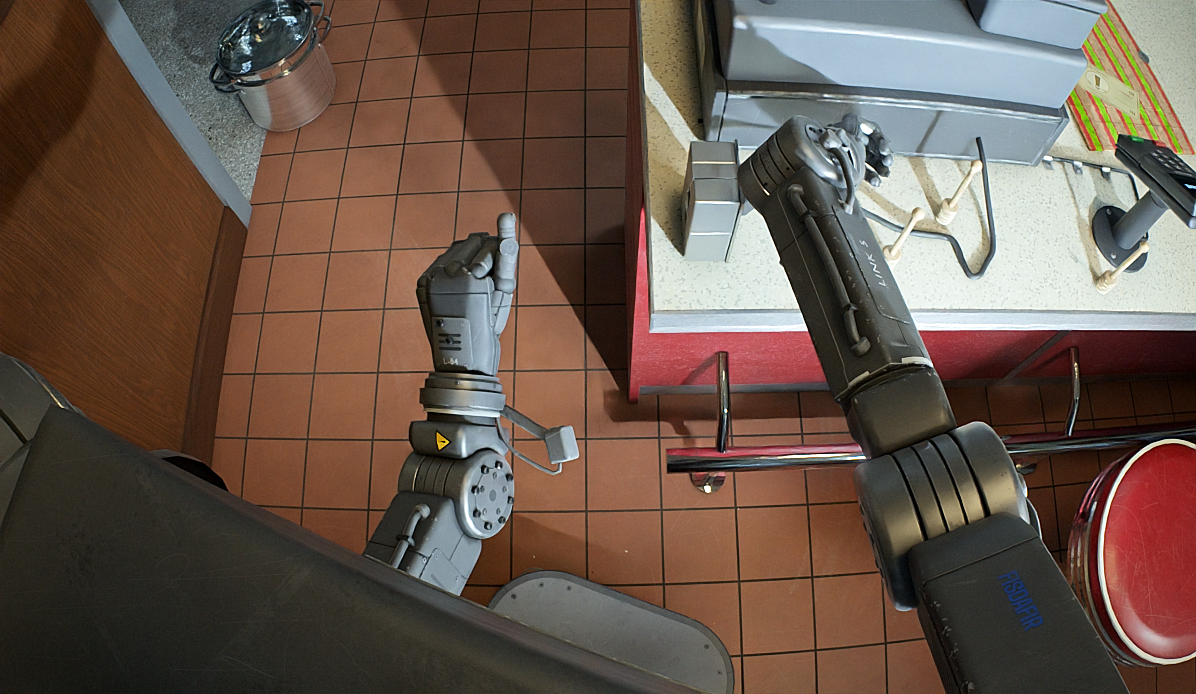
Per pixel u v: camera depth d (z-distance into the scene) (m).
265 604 0.128
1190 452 0.978
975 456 0.407
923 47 0.688
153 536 0.131
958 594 0.329
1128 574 0.911
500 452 0.609
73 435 0.138
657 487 1.630
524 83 1.997
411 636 0.127
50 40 0.948
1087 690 0.244
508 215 0.576
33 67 0.916
